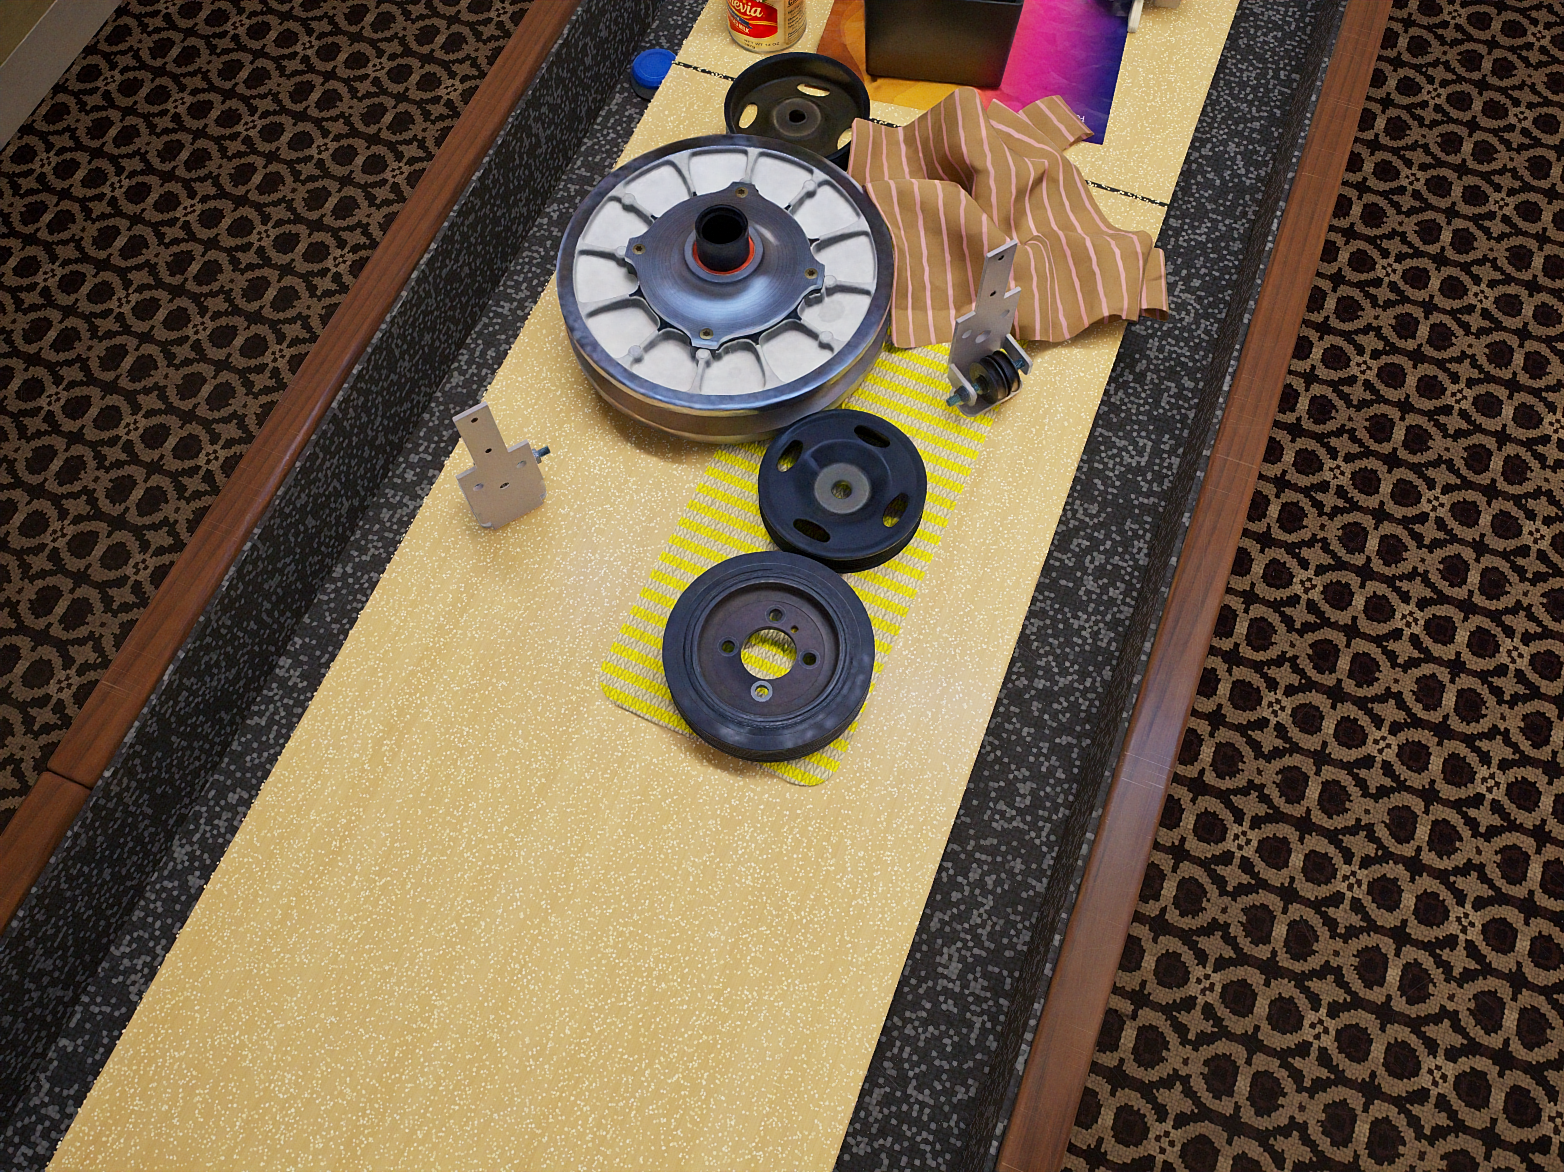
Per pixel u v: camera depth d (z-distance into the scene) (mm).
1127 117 1206
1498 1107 1532
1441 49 2198
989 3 1125
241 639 1033
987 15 1138
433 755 971
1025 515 1042
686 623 970
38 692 1781
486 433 922
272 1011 899
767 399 1011
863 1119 946
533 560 1035
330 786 963
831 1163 854
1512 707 1729
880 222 1078
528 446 967
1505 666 1752
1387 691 1742
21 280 2064
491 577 1030
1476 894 1632
